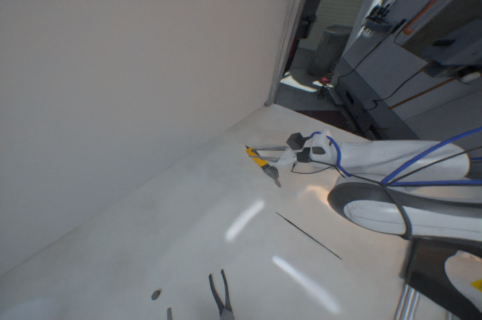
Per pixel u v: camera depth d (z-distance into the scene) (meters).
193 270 0.344
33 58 0.148
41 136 0.200
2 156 0.187
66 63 0.167
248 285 0.327
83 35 0.160
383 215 0.130
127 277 0.338
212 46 0.281
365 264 0.347
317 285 0.326
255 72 0.451
